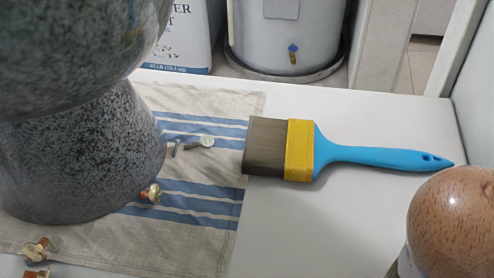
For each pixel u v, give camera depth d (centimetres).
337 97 53.7
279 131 47.0
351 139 48.5
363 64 163.2
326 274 36.9
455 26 52.1
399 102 53.0
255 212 41.4
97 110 37.2
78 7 23.6
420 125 50.1
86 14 24.2
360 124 50.2
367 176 44.6
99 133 37.7
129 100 40.6
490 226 22.4
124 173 40.5
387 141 48.2
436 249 23.6
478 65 47.2
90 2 23.9
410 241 26.0
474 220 22.7
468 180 24.2
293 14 179.4
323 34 192.3
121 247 38.7
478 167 25.4
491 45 44.3
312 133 46.3
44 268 37.4
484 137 43.5
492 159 41.1
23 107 27.4
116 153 39.4
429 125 50.1
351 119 50.8
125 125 39.8
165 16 31.5
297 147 44.8
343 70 210.0
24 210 39.5
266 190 43.3
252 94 54.0
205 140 47.6
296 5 176.4
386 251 38.5
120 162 39.9
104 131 38.0
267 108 52.3
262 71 203.5
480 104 45.4
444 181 24.9
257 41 193.8
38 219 39.7
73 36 24.6
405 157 44.7
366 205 42.0
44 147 36.1
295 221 40.7
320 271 37.1
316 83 202.9
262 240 39.3
